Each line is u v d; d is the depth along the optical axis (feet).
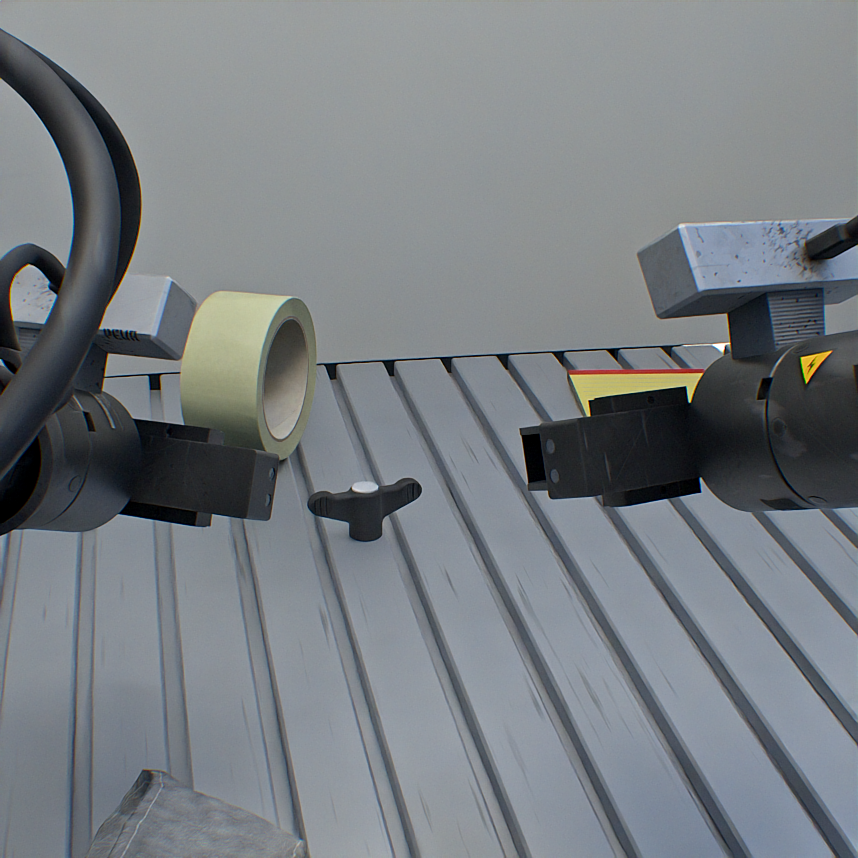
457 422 3.420
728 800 2.094
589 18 3.554
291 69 3.484
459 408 3.501
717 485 1.698
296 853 1.921
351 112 3.547
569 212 3.734
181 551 2.818
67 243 3.549
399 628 2.556
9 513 1.697
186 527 2.914
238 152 3.538
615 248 3.791
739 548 2.834
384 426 3.397
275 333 3.087
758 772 2.156
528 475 1.955
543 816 2.065
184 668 2.429
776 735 2.247
